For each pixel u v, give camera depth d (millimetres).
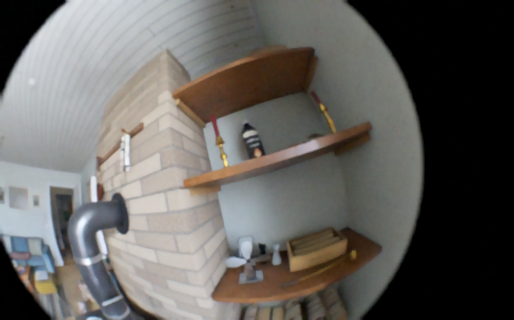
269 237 539
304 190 499
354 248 172
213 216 554
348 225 329
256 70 399
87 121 1001
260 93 551
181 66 785
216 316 265
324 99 381
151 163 454
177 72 668
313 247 304
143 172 470
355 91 160
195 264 328
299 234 471
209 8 347
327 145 229
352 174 314
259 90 528
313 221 449
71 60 294
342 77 189
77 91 589
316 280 182
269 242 533
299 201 503
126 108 646
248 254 370
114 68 616
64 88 455
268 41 543
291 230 495
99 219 379
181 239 360
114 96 850
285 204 533
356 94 162
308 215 468
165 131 444
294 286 216
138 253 449
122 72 691
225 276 422
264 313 351
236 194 649
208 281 341
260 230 566
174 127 469
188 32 531
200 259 357
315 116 496
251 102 623
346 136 197
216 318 257
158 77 545
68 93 532
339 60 149
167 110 458
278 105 598
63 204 3989
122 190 534
